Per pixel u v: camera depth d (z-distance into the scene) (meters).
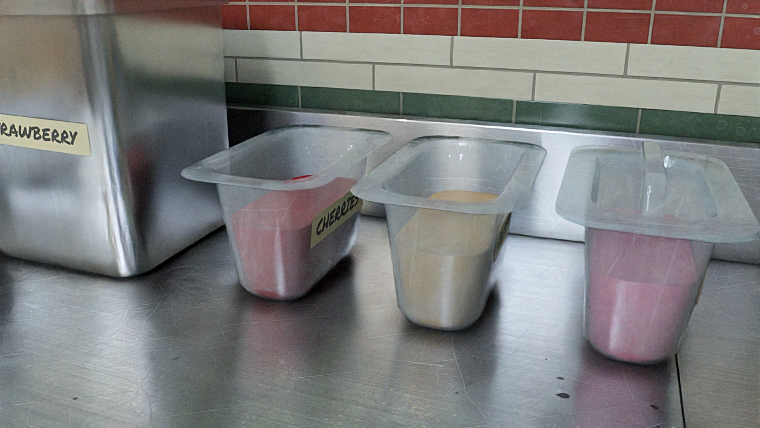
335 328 0.435
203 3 0.519
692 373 0.384
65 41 0.436
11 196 0.508
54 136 0.469
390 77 0.610
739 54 0.505
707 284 0.496
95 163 0.465
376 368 0.390
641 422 0.341
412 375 0.384
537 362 0.396
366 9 0.596
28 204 0.504
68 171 0.477
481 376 0.383
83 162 0.468
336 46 0.618
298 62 0.637
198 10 0.522
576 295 0.480
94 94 0.445
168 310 0.457
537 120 0.577
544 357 0.402
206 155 0.563
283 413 0.349
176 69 0.507
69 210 0.491
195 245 0.568
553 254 0.551
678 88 0.529
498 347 0.413
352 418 0.346
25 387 0.368
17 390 0.365
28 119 0.472
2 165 0.499
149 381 0.376
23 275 0.508
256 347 0.412
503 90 0.579
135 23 0.455
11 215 0.516
